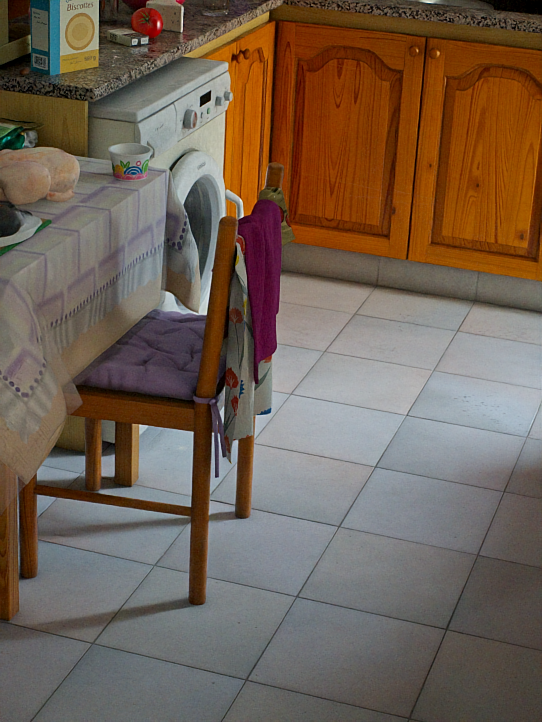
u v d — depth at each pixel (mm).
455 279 4811
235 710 2823
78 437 3729
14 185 3019
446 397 4143
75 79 3445
